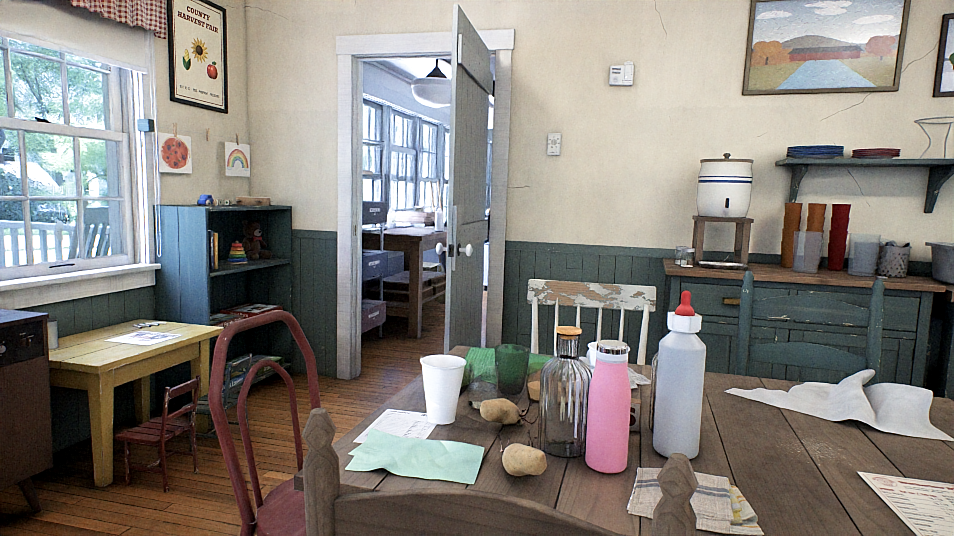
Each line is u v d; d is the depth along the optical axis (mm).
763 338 2681
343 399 3493
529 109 3375
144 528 2159
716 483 961
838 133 2981
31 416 2146
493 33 3362
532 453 943
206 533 2134
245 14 3792
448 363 1274
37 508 2226
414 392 1406
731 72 3079
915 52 2865
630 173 3264
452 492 573
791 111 3025
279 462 2682
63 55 2770
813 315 1836
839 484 1027
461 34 2563
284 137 3814
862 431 1269
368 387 3716
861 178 2975
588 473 1027
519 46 3353
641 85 3201
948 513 947
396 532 596
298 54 3725
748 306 1882
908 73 2881
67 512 2257
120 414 3063
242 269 3375
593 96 3273
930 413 1395
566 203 3375
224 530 2153
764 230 3115
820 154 2799
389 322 5549
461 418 1254
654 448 1120
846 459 1127
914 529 894
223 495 2391
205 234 3079
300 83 3743
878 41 2892
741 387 1528
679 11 3114
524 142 3402
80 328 2815
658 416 1103
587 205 3344
